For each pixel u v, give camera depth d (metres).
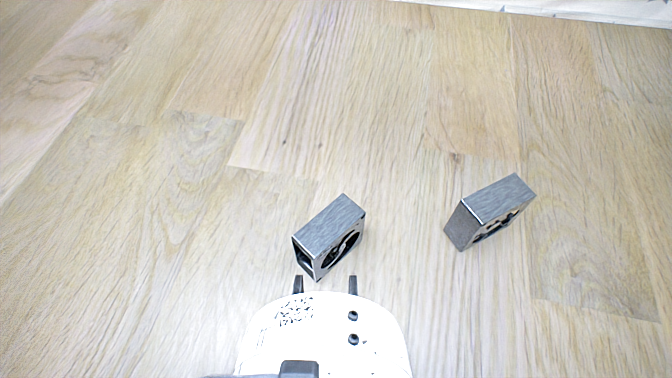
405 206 0.277
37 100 0.344
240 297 0.243
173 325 0.234
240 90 0.347
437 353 0.223
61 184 0.293
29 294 0.247
